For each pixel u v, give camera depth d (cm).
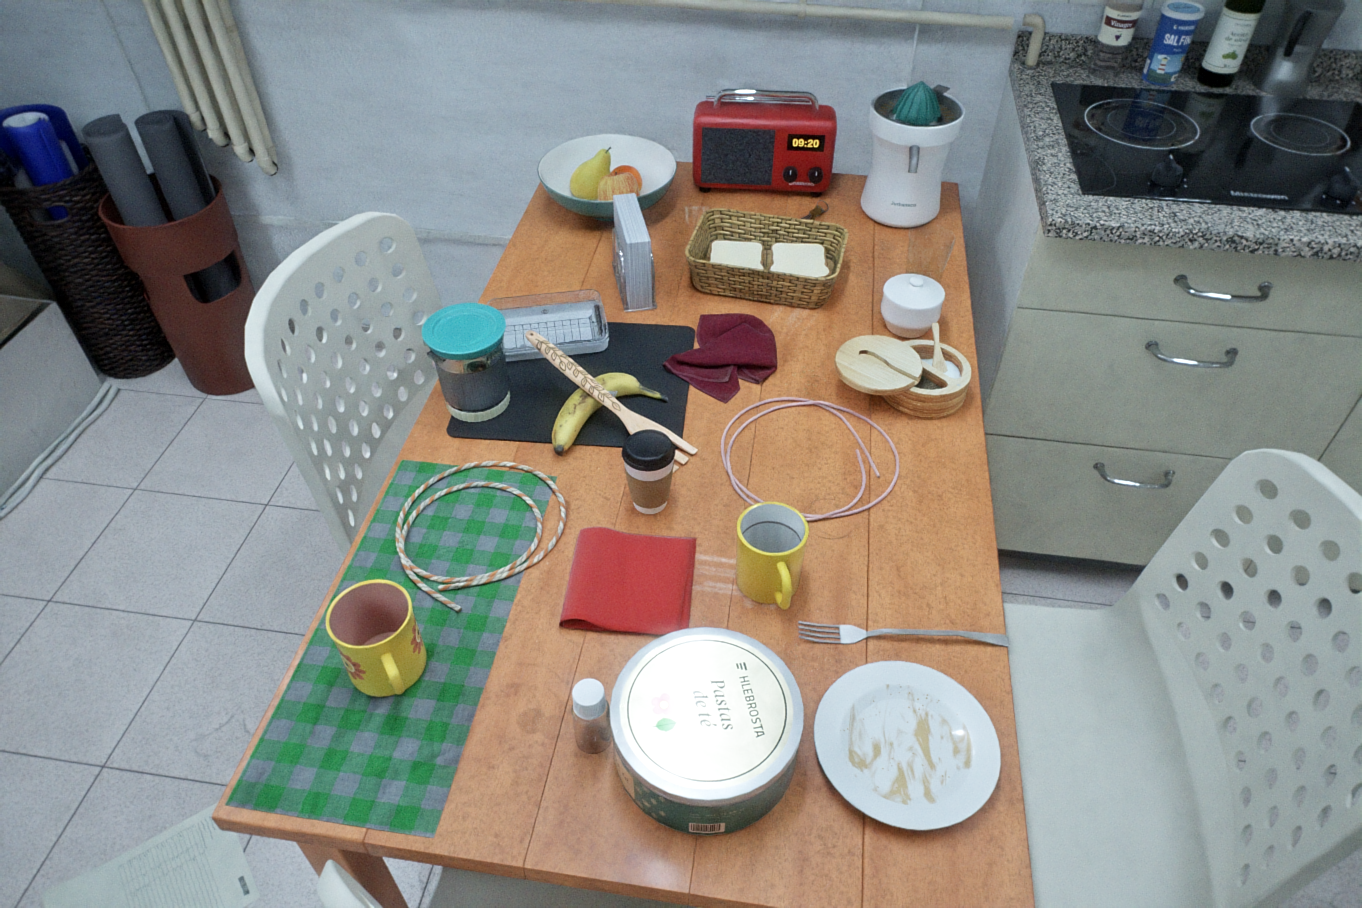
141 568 210.8
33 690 189.0
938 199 171.6
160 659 194.1
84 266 232.0
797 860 91.6
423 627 110.5
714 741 91.7
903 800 94.8
